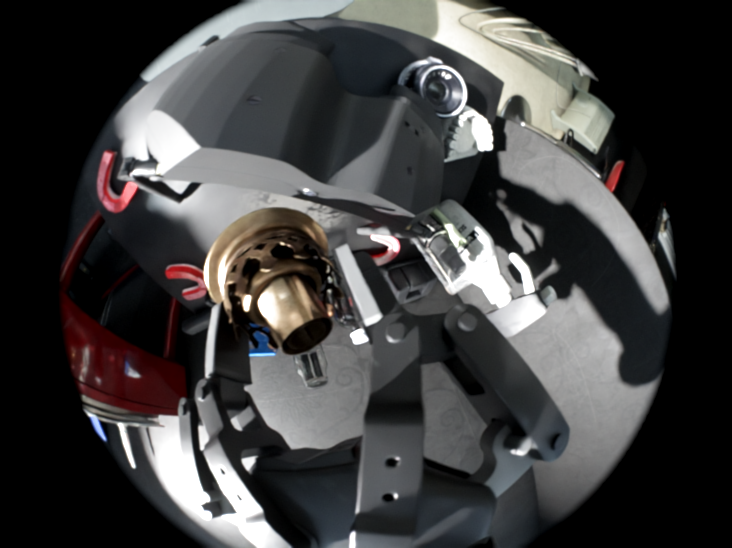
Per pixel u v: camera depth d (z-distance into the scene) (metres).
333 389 0.299
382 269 0.303
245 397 0.054
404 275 0.286
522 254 0.230
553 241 0.165
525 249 0.221
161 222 0.084
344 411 0.276
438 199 0.098
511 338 0.284
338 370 0.321
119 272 0.304
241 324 0.070
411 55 0.053
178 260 0.125
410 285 0.275
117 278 0.304
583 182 0.080
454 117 0.094
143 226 0.070
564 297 0.161
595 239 0.091
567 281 0.152
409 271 0.288
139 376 0.096
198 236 0.122
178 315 0.285
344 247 0.068
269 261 0.052
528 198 0.184
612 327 0.069
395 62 0.060
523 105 0.368
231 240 0.057
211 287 0.062
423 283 0.278
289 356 0.326
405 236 0.150
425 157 0.075
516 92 0.315
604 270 0.084
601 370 0.075
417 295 0.314
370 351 0.346
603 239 0.077
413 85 0.066
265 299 0.061
